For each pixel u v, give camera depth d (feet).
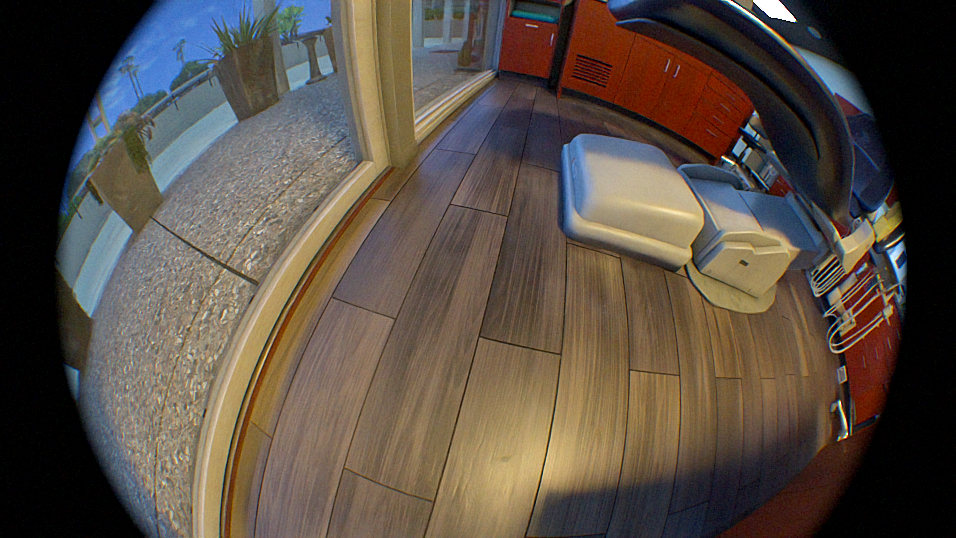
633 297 1.604
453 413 1.116
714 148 3.786
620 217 1.625
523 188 2.190
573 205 1.851
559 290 1.586
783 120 0.614
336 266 1.544
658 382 1.239
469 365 1.269
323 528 0.614
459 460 0.978
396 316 1.391
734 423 0.985
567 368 1.291
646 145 2.092
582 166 1.933
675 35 0.640
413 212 1.889
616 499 0.830
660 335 1.436
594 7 2.431
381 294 1.460
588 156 1.967
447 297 1.491
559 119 3.575
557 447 1.035
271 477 0.703
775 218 1.410
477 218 1.901
